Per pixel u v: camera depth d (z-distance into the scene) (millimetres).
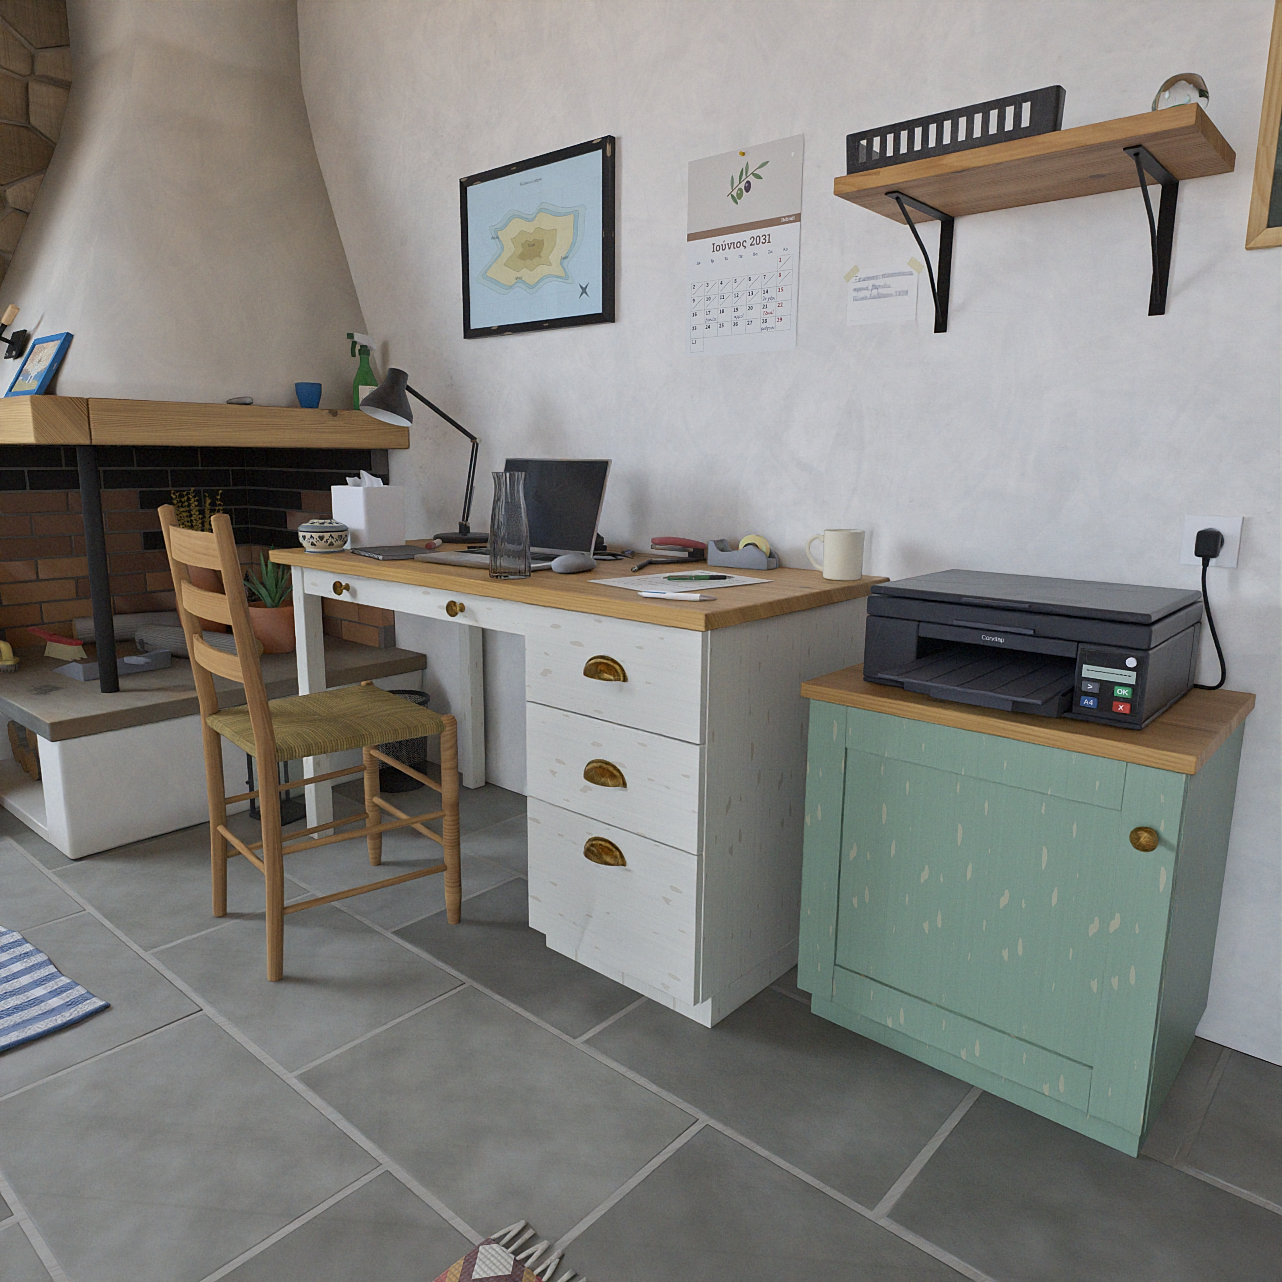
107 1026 1631
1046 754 1313
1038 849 1347
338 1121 1407
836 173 1857
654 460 2262
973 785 1398
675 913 1592
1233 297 1455
